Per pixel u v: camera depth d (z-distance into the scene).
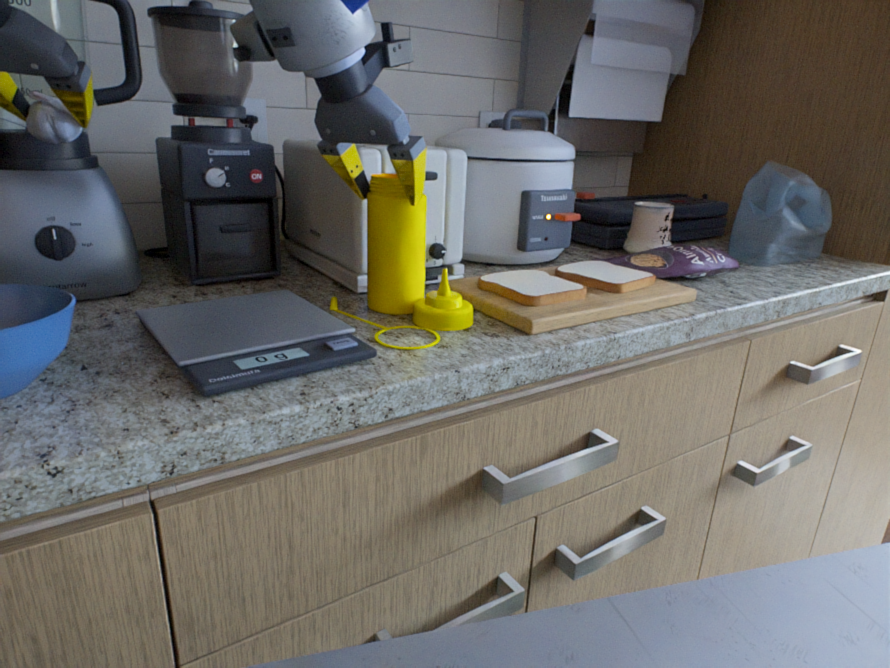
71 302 0.491
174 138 0.774
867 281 1.019
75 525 0.435
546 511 0.736
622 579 0.887
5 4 0.504
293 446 0.533
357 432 0.568
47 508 0.396
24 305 0.532
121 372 0.526
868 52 1.088
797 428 1.078
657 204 1.091
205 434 0.442
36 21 0.522
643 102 1.332
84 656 0.457
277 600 0.543
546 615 0.359
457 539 0.655
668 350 0.818
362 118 0.591
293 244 0.945
